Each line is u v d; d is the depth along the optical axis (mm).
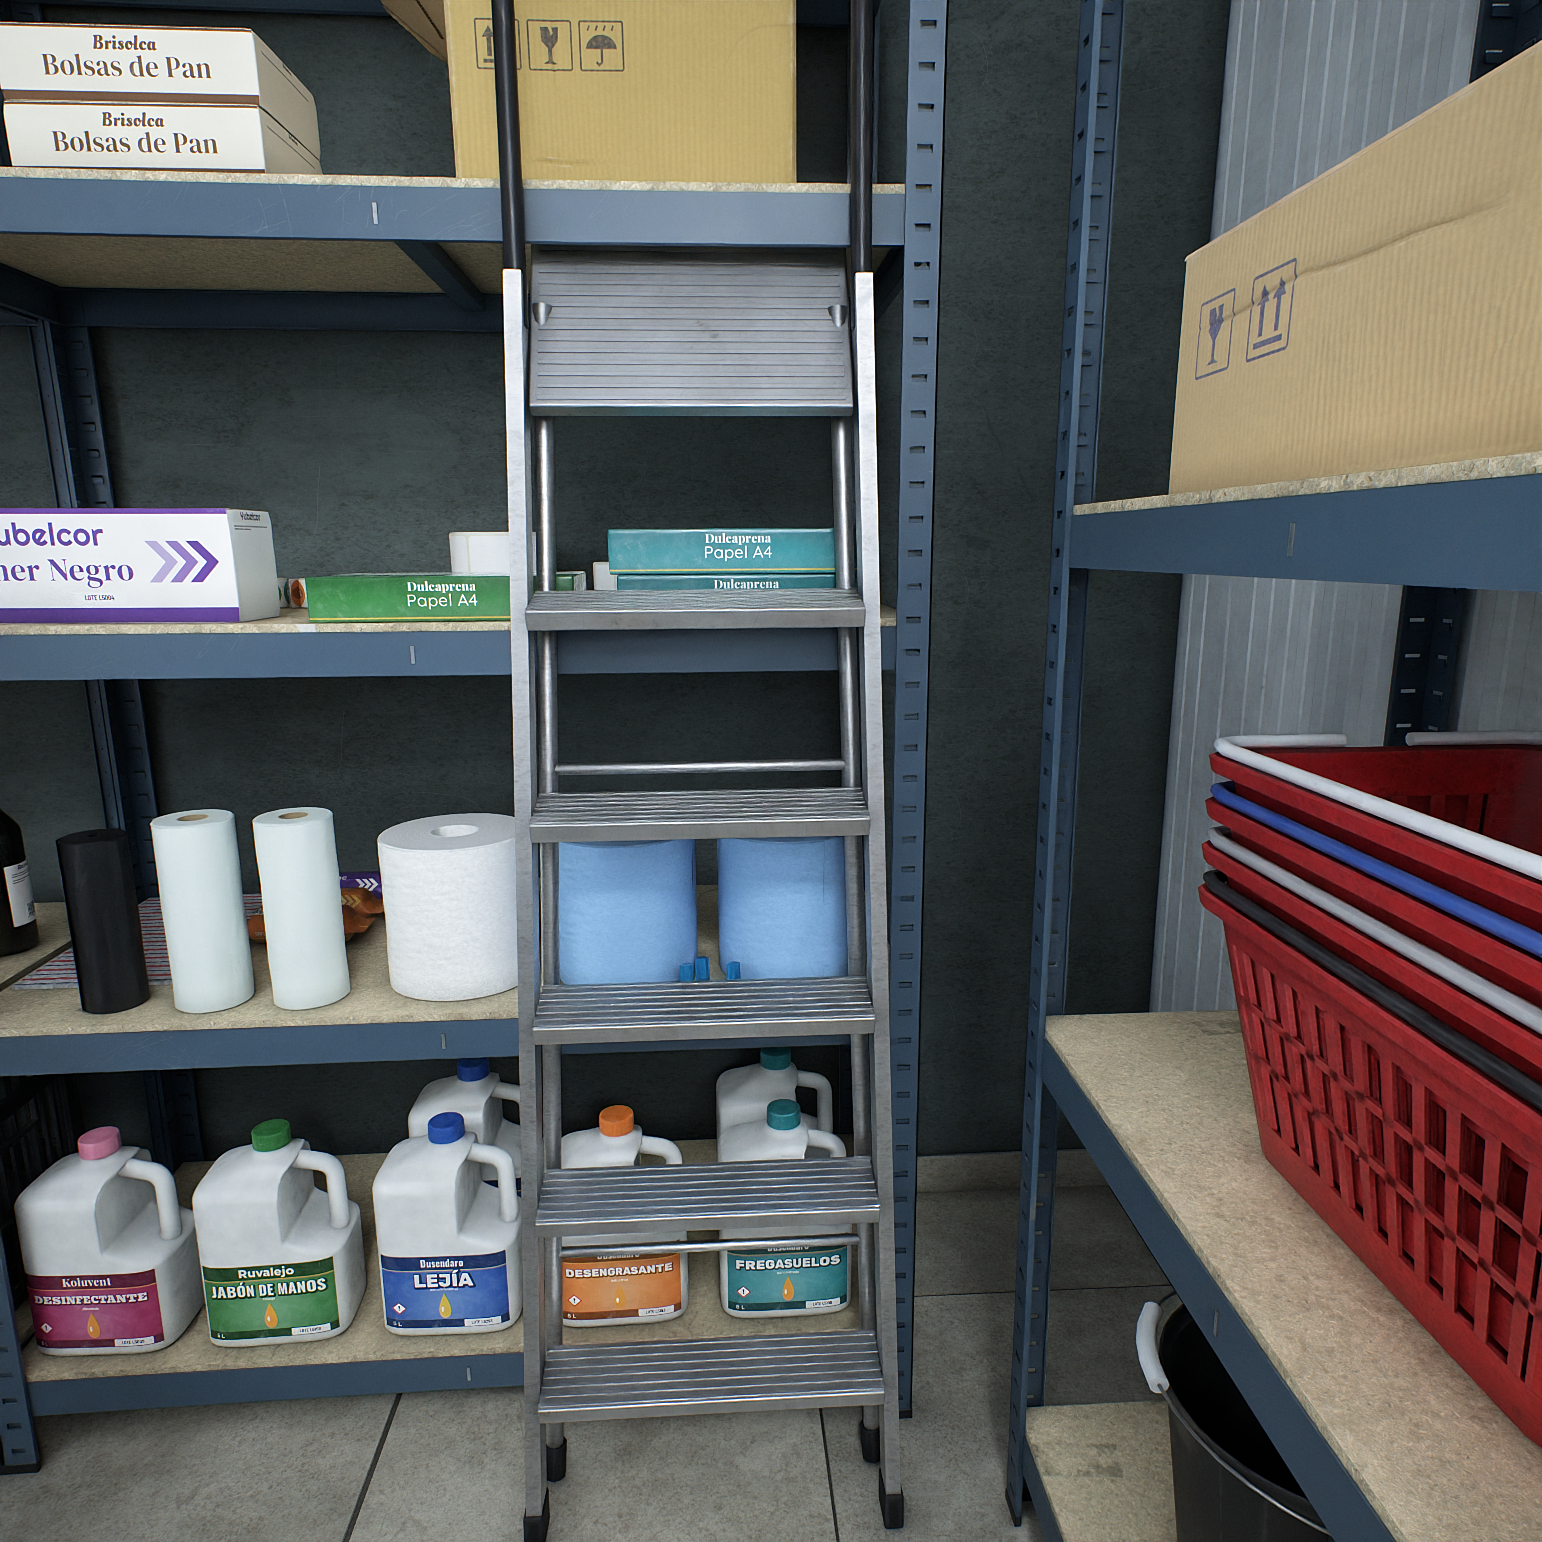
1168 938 1851
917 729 1263
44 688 1695
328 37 1524
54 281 1505
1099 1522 1163
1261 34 1502
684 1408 1250
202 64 1098
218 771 1740
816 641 1239
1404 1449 630
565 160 1203
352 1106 1882
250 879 1782
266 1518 1335
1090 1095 1034
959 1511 1334
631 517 1692
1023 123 1603
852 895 1268
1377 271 645
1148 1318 1078
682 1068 1905
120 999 1323
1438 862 623
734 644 1234
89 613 1216
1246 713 1569
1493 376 554
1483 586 498
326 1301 1422
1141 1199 912
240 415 1625
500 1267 1424
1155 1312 1089
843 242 1147
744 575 1231
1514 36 1017
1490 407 557
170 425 1622
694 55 1184
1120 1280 1745
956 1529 1310
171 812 1750
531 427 1654
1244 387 801
